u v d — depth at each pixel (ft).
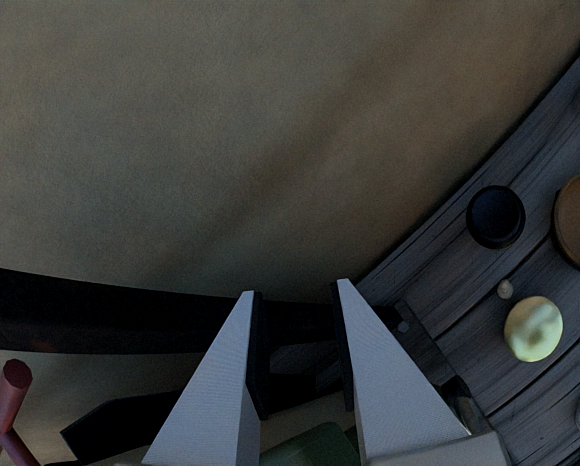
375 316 0.281
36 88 0.446
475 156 1.436
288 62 0.670
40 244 0.671
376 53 0.750
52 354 0.979
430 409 0.196
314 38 0.651
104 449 0.674
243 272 1.185
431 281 1.500
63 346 0.421
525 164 1.328
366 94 0.842
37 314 0.368
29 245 0.654
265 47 0.619
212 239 0.975
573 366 1.060
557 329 1.060
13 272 0.375
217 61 0.596
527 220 1.296
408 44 0.768
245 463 0.206
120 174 0.669
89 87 0.503
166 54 0.536
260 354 0.288
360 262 1.633
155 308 0.542
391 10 0.667
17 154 0.504
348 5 0.618
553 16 0.923
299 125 0.819
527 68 1.112
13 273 0.375
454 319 1.411
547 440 1.038
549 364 1.129
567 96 1.220
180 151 0.708
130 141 0.627
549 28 0.972
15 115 0.454
